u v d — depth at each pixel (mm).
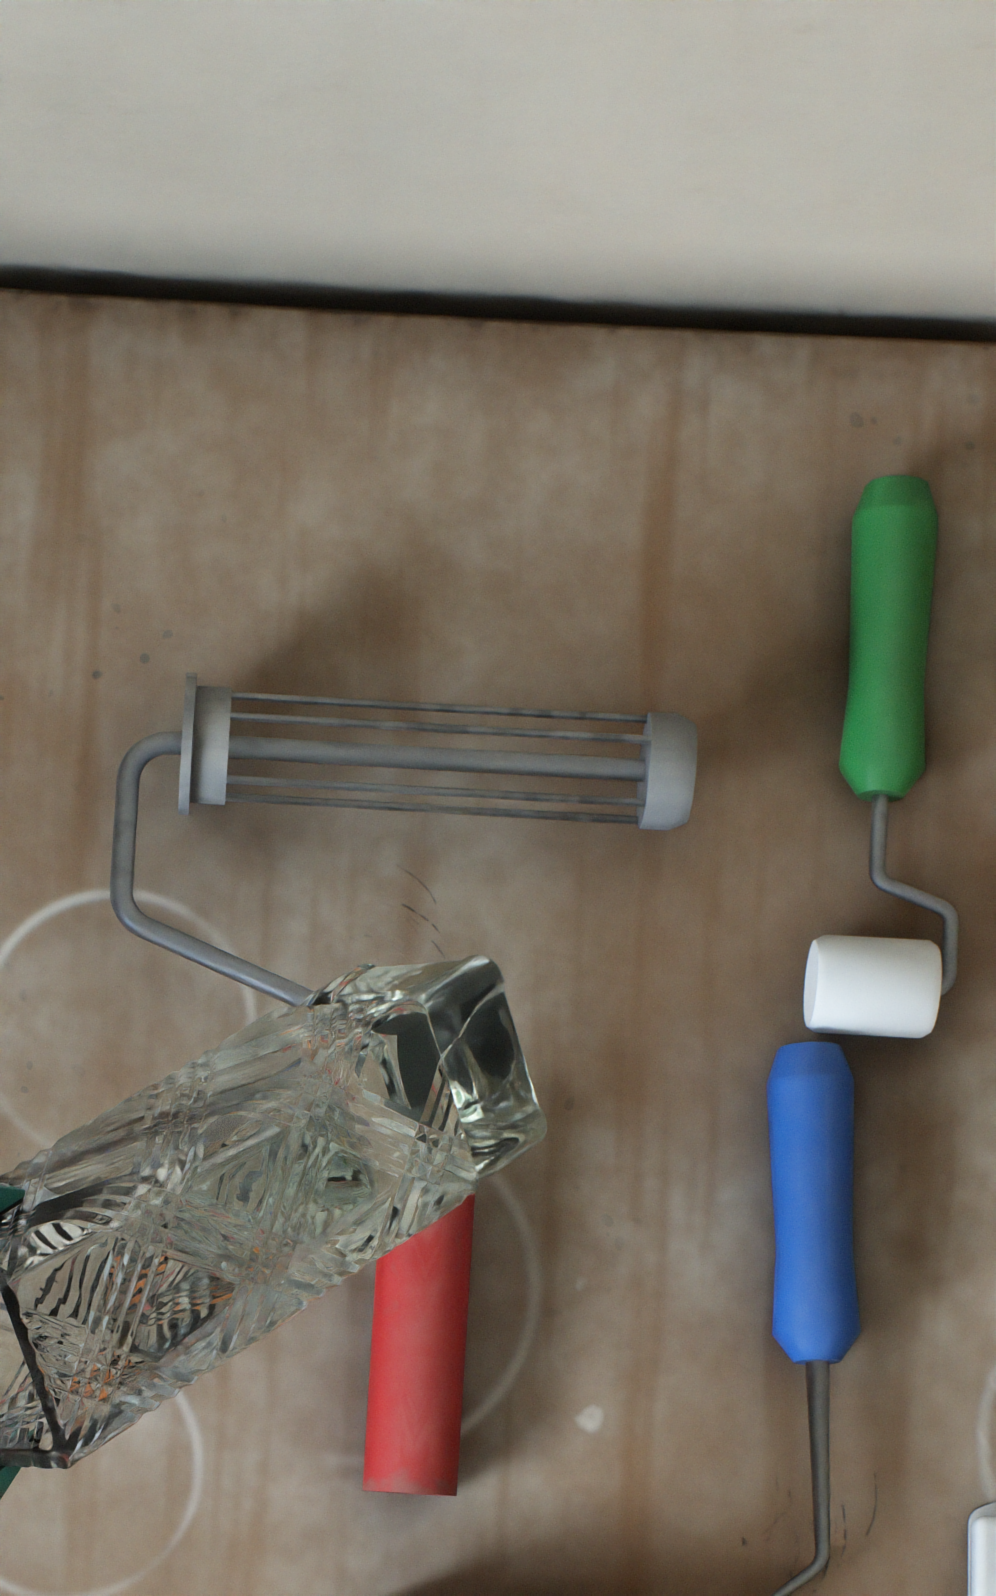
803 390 1471
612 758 1421
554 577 1463
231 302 1501
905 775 1430
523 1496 1424
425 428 1469
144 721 1456
